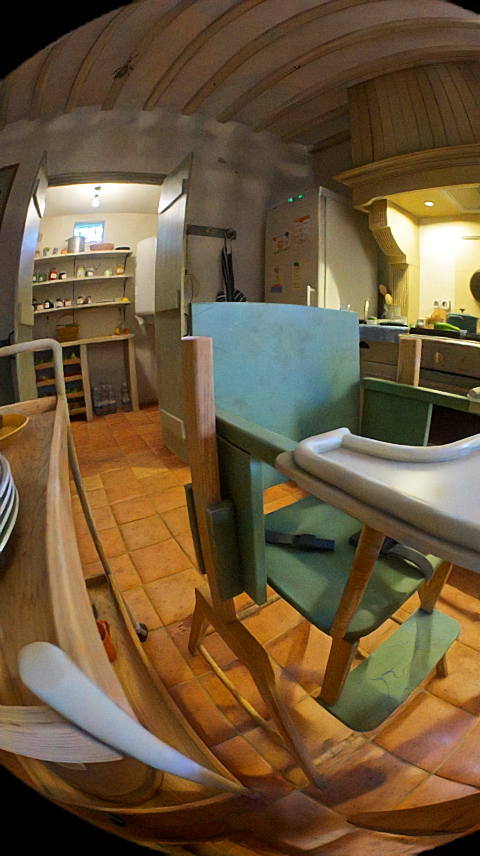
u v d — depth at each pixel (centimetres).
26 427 38.0
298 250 189.8
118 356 325.4
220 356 44.1
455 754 31.7
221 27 43.7
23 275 107.0
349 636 29.1
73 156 112.6
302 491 170.4
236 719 51.3
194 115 152.9
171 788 15.9
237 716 52.3
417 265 190.5
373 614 31.3
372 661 43.8
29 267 118.0
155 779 16.4
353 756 39.4
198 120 157.3
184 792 15.7
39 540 15.5
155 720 30.0
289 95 139.4
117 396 336.1
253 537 32.6
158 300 184.0
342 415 63.4
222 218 205.4
